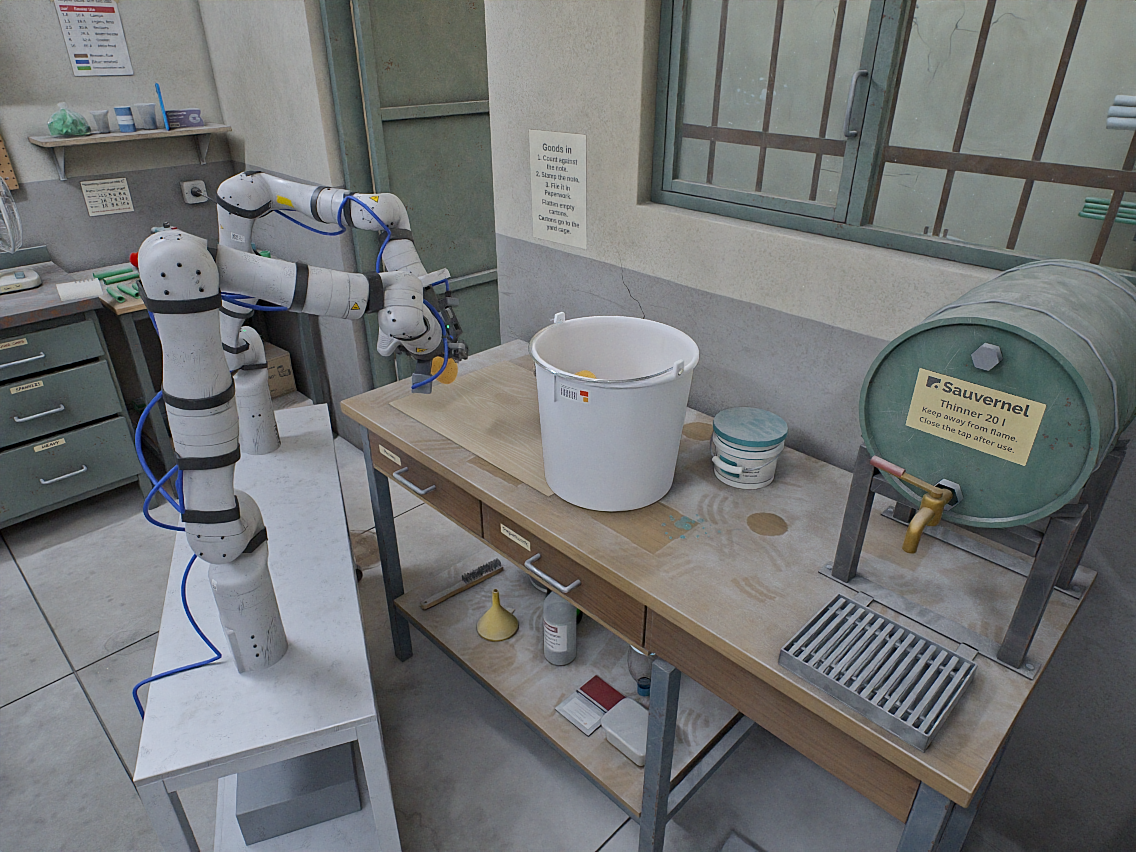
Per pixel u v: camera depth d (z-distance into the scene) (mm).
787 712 1105
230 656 1320
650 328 1474
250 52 2746
